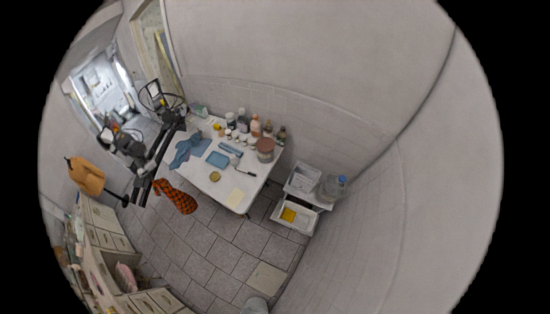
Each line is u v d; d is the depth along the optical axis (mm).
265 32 389
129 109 2303
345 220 713
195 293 800
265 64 532
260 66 550
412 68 205
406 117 365
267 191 1467
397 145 447
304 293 581
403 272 155
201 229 1202
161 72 1222
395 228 289
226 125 952
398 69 253
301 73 500
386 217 366
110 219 784
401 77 267
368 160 667
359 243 453
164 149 805
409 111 336
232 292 871
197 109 931
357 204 660
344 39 291
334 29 276
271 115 782
